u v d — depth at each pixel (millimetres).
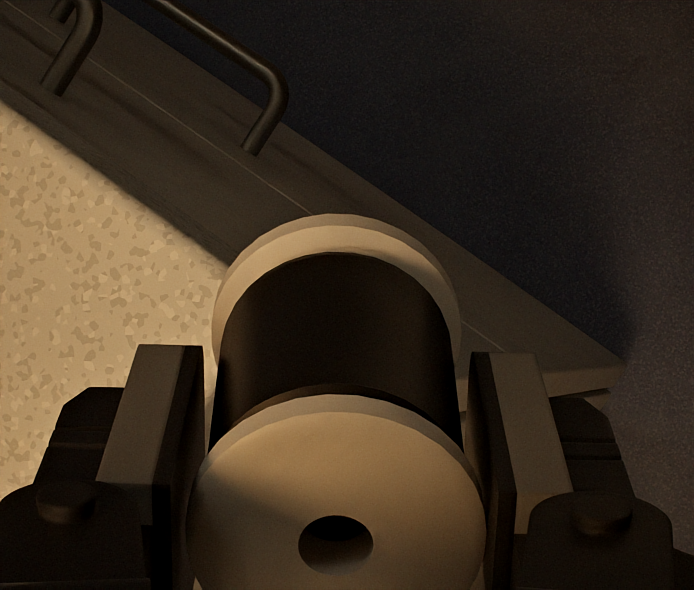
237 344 173
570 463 160
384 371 159
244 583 158
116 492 142
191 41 1213
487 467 157
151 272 352
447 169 1151
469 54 1146
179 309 350
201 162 680
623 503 138
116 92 722
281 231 184
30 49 684
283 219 671
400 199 1162
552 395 805
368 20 1170
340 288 173
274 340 166
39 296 361
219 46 817
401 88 1162
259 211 651
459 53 1149
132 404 162
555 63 1127
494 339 728
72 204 358
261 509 153
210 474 153
